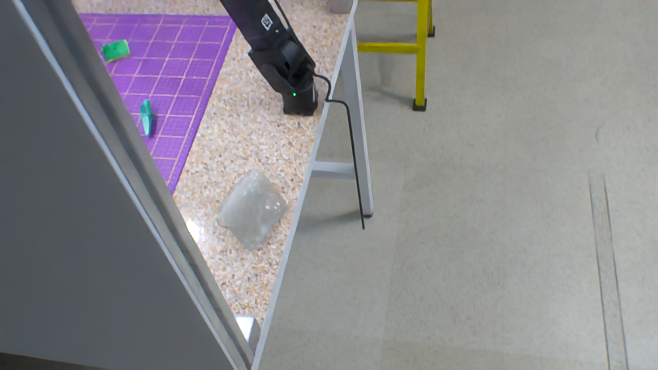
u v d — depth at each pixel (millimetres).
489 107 2189
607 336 1666
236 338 811
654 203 1893
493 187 1987
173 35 1328
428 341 1708
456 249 1868
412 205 1977
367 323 1756
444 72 2313
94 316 755
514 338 1689
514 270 1808
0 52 411
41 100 443
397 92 2276
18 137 485
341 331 1750
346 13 1318
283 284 1856
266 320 928
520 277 1793
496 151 2071
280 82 1080
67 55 426
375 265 1863
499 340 1689
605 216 1883
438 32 2447
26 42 399
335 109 2257
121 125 501
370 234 1929
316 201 2024
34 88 434
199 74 1247
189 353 795
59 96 436
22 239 625
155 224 569
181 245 640
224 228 1023
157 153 1132
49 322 801
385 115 2215
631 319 1686
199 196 1068
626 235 1839
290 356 1722
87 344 842
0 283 728
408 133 2155
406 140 2138
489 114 2170
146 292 671
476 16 2480
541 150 2055
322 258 1896
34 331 840
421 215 1952
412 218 1948
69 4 424
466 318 1736
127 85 1249
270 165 1093
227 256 991
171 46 1307
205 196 1067
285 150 1110
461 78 2286
